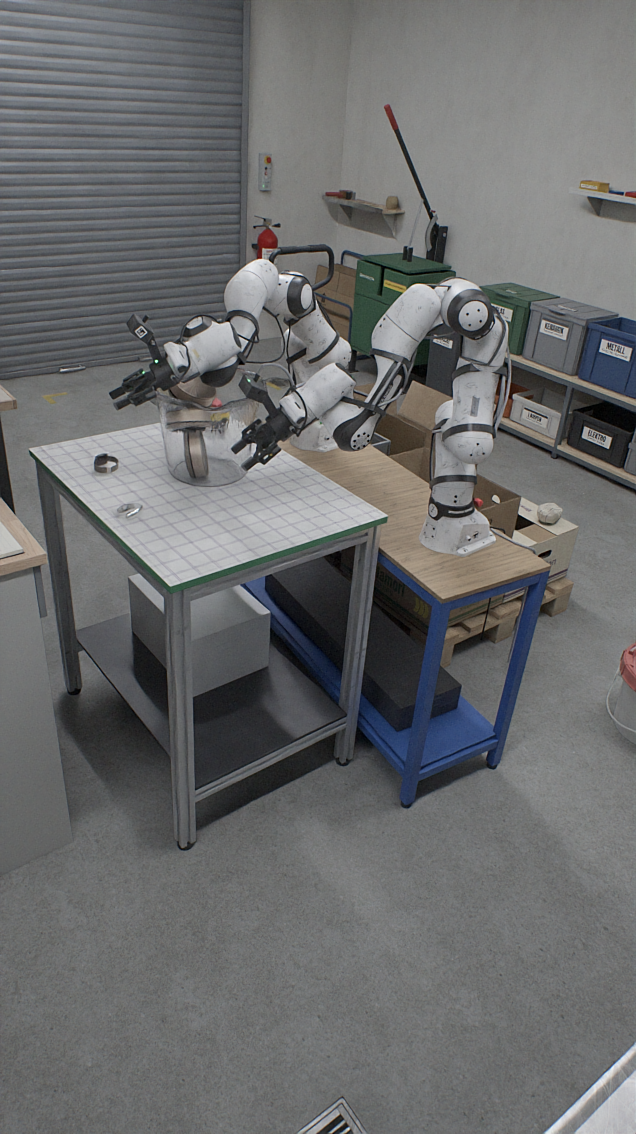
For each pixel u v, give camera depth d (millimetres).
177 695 1927
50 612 3156
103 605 3219
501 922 2112
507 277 5252
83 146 5023
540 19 4579
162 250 5630
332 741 2646
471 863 2266
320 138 6019
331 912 2105
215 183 5647
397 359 1873
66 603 2568
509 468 4639
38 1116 1658
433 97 5342
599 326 4336
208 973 1942
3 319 5190
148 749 2561
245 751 2260
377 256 5537
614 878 2254
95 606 3210
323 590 2963
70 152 4986
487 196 5206
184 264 5764
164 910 2079
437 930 2080
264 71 5528
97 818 2316
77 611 3173
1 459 2811
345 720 2431
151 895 2114
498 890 2196
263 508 2078
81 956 1958
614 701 2914
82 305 5460
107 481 2153
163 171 5387
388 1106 1716
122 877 2155
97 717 2671
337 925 2074
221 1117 1678
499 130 4998
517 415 5008
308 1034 1834
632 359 4235
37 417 4834
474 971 1991
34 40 4615
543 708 2855
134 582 2566
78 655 2686
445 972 1983
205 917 2069
